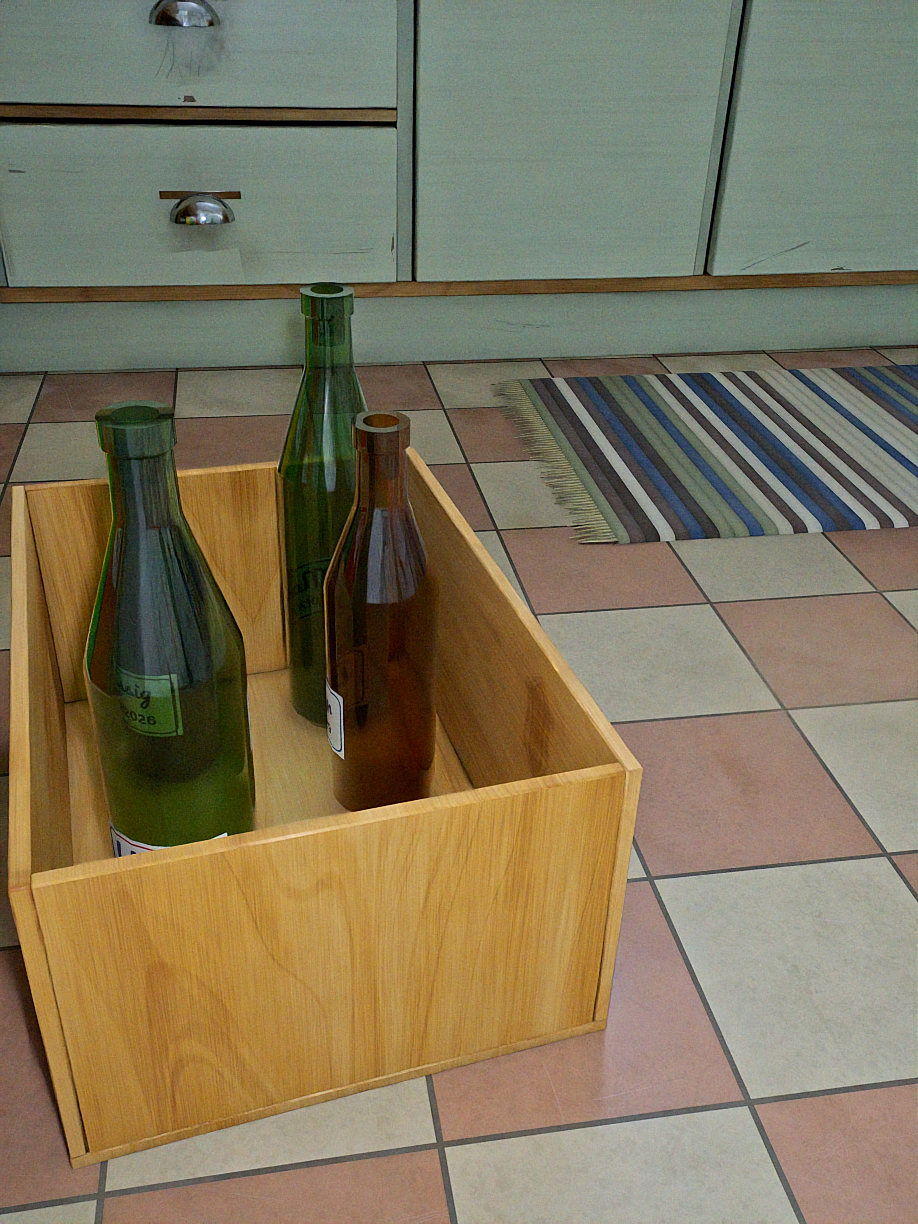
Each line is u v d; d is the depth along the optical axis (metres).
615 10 1.225
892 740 0.804
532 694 0.602
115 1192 0.510
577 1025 0.579
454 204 1.299
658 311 1.460
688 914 0.658
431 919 0.507
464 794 0.481
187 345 1.381
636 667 0.871
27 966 0.449
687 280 1.414
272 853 0.459
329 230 1.291
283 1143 0.531
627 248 1.360
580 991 0.566
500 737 0.665
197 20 1.143
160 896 0.452
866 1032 0.593
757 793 0.751
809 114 1.316
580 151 1.293
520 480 1.151
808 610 0.951
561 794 0.492
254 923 0.475
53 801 0.589
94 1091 0.496
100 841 0.684
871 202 1.382
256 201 1.262
